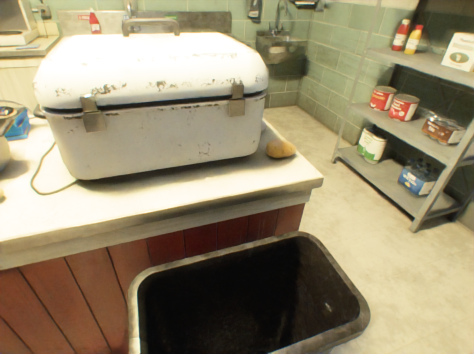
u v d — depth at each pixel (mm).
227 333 908
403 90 2136
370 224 1857
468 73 1443
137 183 691
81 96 526
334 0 2684
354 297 615
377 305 1384
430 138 1724
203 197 654
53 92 520
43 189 660
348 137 2800
